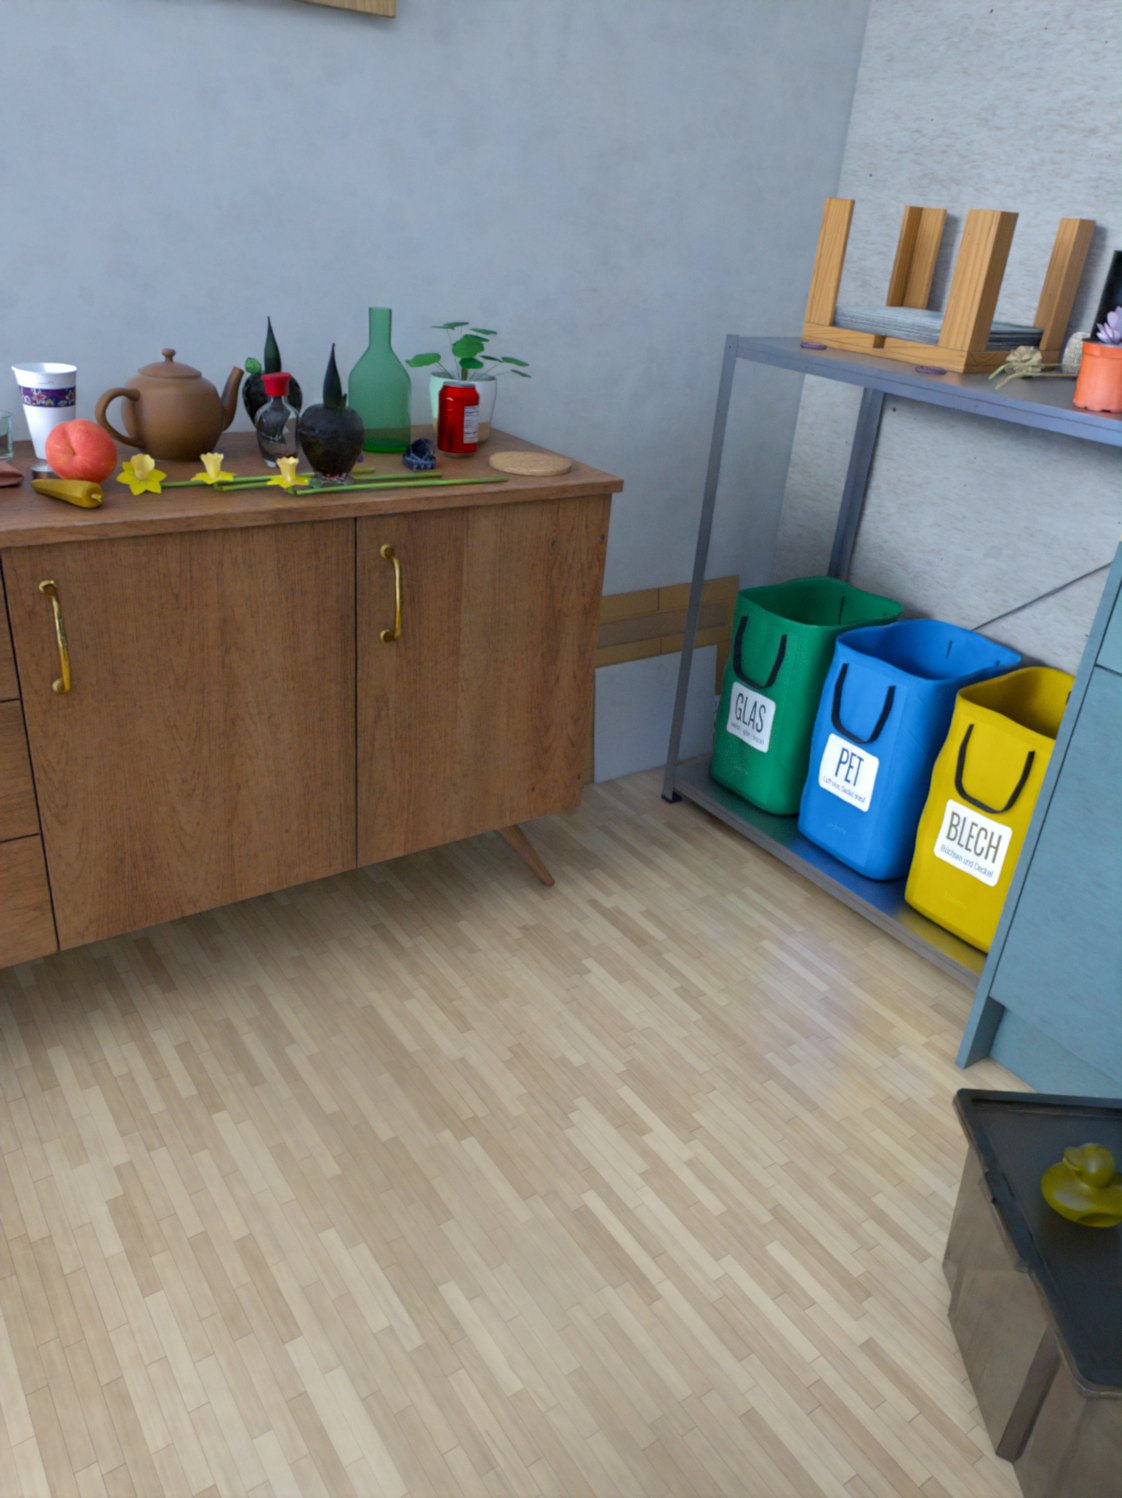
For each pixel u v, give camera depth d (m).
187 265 1.669
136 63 1.530
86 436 1.394
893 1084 1.727
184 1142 1.511
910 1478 1.193
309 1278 1.343
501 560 1.688
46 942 1.515
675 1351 1.298
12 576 1.297
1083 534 2.038
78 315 1.614
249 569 1.461
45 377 1.489
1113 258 1.714
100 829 1.492
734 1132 1.609
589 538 1.769
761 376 2.420
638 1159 1.549
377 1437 1.183
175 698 1.476
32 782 1.412
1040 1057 1.723
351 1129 1.554
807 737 2.222
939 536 2.289
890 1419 1.248
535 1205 1.465
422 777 1.775
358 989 1.820
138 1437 1.164
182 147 1.602
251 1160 1.493
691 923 2.065
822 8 2.125
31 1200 1.410
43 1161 1.464
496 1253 1.395
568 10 1.844
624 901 2.111
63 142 1.519
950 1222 1.499
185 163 1.613
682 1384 1.263
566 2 1.836
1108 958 1.523
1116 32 1.830
